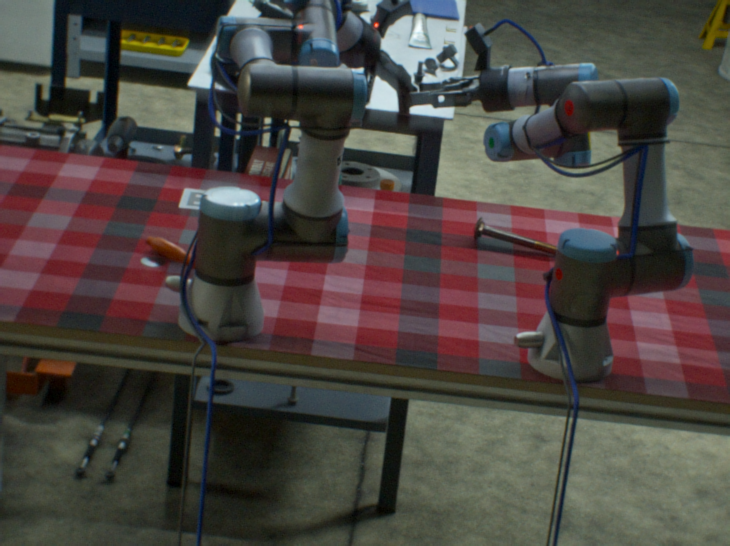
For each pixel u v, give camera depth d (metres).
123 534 3.600
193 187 3.325
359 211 3.310
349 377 2.770
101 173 3.337
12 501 3.667
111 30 5.175
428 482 3.926
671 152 6.210
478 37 2.979
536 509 3.873
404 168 5.321
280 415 3.723
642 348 2.898
